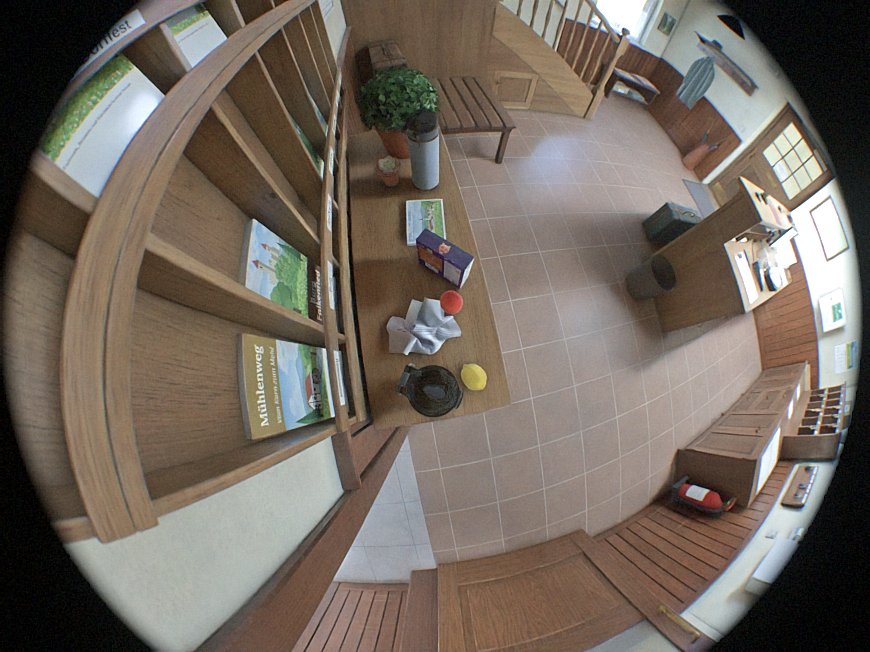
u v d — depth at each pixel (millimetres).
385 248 681
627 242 1600
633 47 1329
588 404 1359
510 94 1759
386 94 500
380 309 644
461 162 1762
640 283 1360
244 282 213
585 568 779
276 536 193
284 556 186
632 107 2128
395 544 1192
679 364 1379
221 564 102
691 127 1558
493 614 645
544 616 545
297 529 236
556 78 1511
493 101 1436
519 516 1219
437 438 1347
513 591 784
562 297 1511
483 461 1311
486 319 633
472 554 1164
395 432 959
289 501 247
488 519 1223
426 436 1351
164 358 113
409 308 643
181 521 91
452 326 615
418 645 503
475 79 1524
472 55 1346
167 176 73
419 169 620
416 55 1316
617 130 1940
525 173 1736
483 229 1621
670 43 915
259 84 167
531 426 1346
